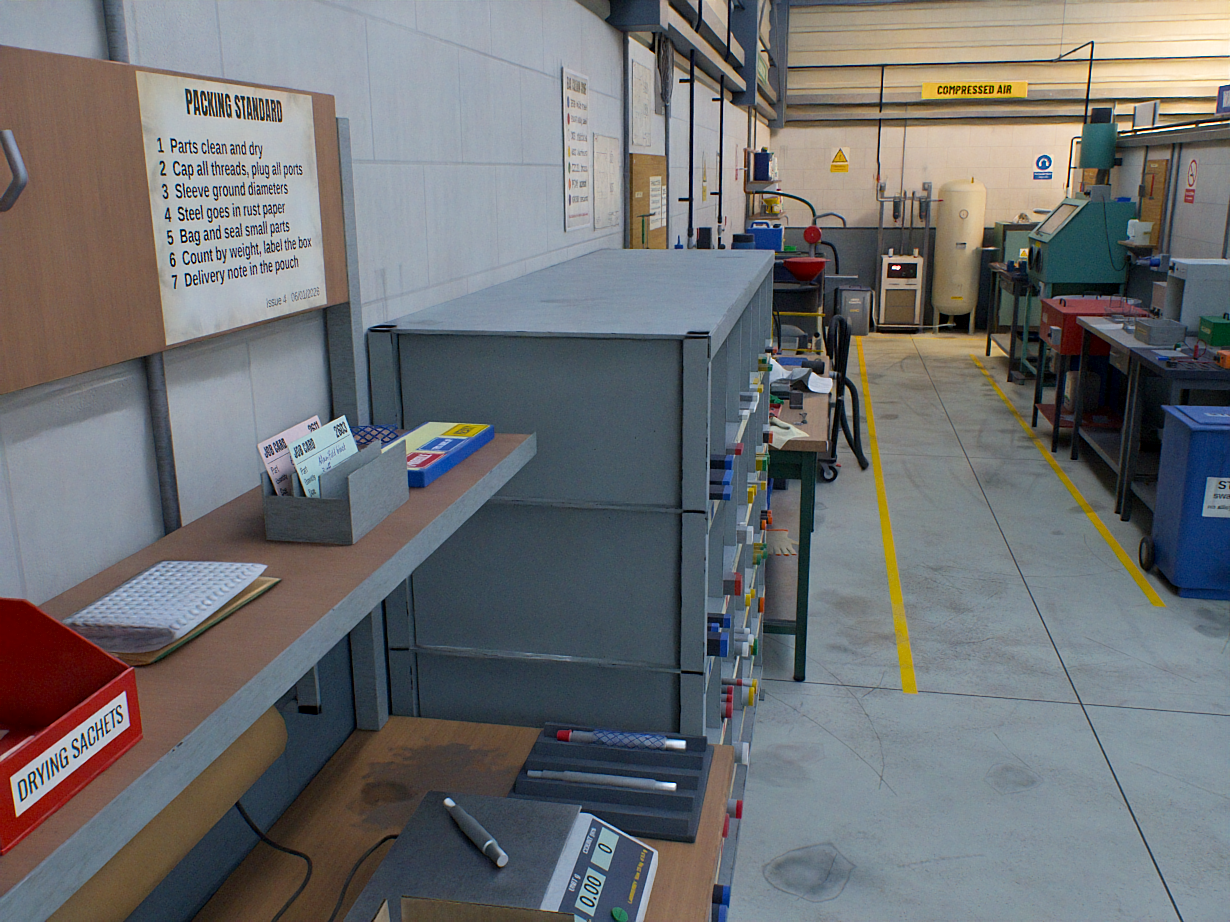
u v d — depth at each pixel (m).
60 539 1.090
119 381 1.171
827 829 3.063
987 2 11.780
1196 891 2.788
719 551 2.104
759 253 3.324
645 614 1.830
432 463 1.402
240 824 1.459
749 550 3.069
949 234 11.920
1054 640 4.278
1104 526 5.634
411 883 1.268
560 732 1.715
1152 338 5.622
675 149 5.181
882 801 3.196
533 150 2.741
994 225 12.320
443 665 1.929
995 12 11.807
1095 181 8.754
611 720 1.892
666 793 1.552
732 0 7.783
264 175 1.358
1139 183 8.064
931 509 5.941
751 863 2.915
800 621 3.894
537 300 2.144
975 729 3.603
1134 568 5.039
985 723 3.641
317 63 1.586
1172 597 4.697
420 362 1.794
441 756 1.711
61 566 1.093
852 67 12.200
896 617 4.509
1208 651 4.170
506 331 1.735
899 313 12.256
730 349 2.314
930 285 12.614
